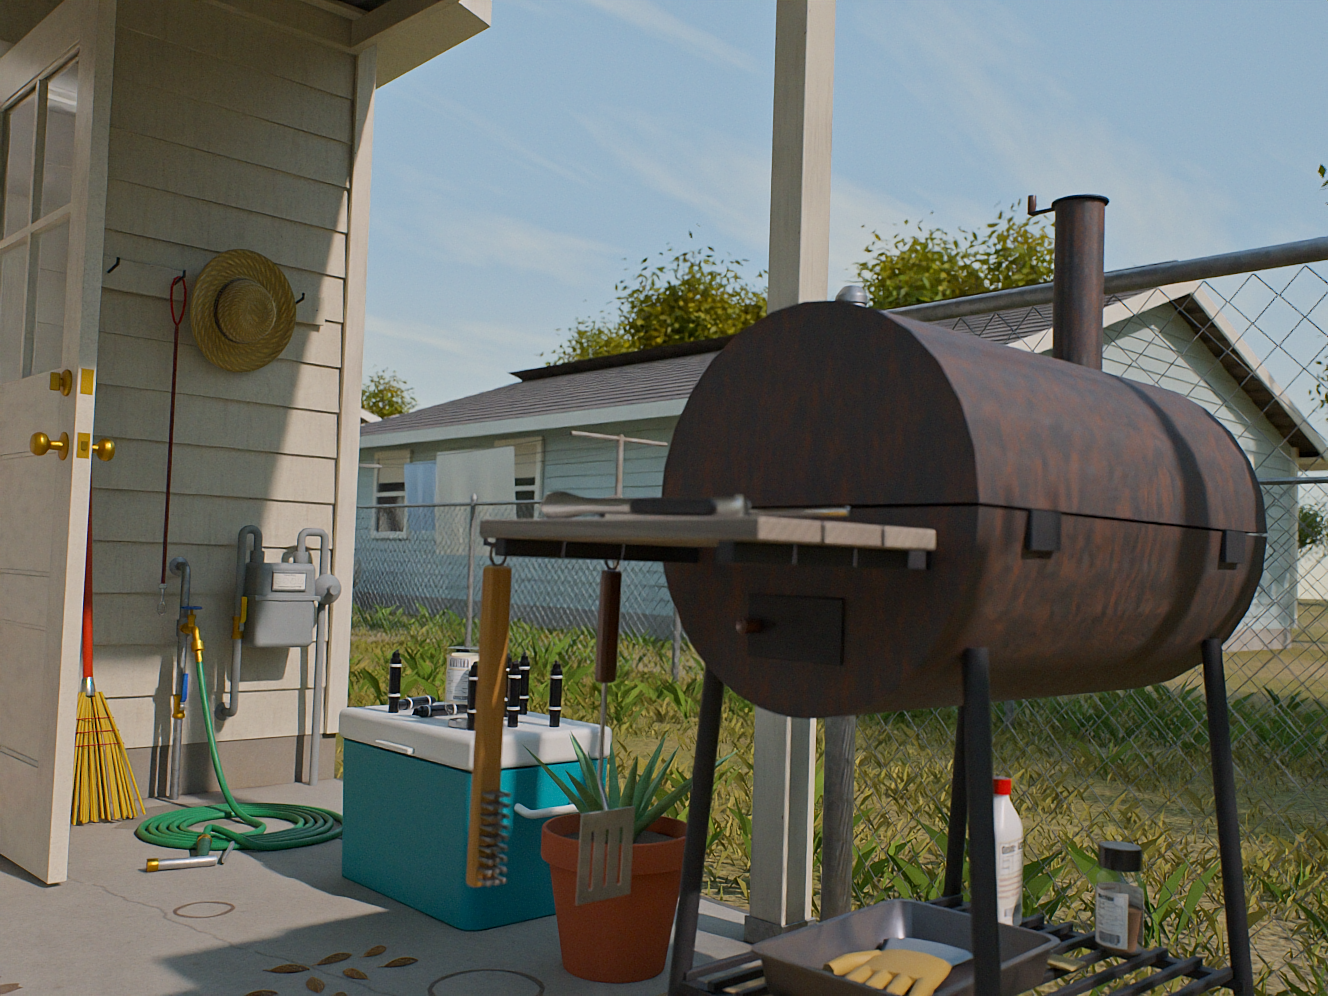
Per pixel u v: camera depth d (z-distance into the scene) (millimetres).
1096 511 1336
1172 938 2424
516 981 2071
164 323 3549
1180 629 1565
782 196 2387
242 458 3709
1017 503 1224
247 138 3731
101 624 3419
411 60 4373
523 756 2405
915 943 1578
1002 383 1291
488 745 1337
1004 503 1207
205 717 3349
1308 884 2854
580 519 1175
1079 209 1757
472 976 2088
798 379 1362
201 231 3628
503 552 1270
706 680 1518
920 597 1220
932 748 5007
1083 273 1750
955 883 1920
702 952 2259
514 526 1256
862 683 1268
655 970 2113
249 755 3709
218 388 3655
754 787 2350
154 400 3531
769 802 2319
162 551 3541
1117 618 1429
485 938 2299
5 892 2504
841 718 2243
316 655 3778
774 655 1357
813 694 1317
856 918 1593
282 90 3814
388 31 3759
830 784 2243
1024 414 1280
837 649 1291
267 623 3597
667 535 1079
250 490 3718
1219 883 2869
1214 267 1781
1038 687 1477
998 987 1195
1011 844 1732
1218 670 1624
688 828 1520
